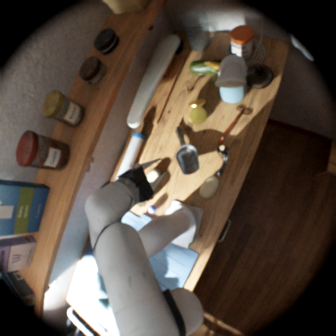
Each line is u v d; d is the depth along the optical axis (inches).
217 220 24.26
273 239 48.38
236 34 22.28
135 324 7.23
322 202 43.90
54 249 17.72
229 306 50.18
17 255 17.17
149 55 29.70
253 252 50.16
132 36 17.13
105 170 31.65
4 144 16.14
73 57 18.89
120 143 32.40
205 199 25.38
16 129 16.73
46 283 18.11
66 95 20.23
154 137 30.55
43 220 18.94
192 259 24.70
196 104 25.99
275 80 23.27
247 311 47.61
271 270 47.13
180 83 29.89
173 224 17.17
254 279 48.69
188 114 28.42
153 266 27.04
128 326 7.26
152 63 27.76
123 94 28.35
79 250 33.35
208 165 25.89
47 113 15.47
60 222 17.57
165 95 30.09
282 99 38.96
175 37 26.64
